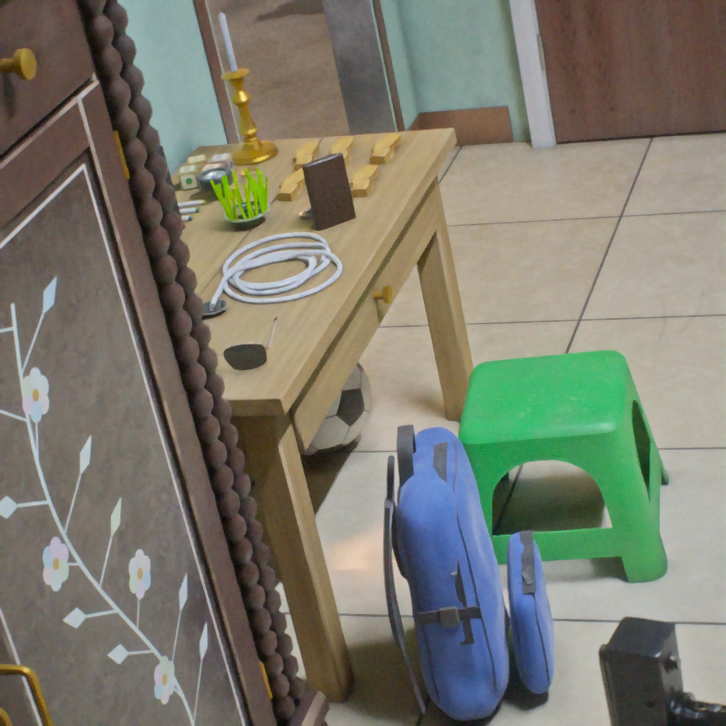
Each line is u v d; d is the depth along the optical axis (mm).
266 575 2295
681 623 2717
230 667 2223
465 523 2467
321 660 2672
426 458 2537
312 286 2705
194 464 2125
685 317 3581
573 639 2734
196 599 2137
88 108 1904
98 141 1923
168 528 2072
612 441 2756
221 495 2197
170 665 2068
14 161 1762
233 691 2229
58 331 1847
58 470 1839
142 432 2017
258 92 5364
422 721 2631
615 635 1933
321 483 3286
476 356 3607
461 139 4640
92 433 1909
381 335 3772
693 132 4405
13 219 1770
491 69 4524
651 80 4369
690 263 3790
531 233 4082
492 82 4541
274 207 3016
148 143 2018
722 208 4002
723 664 2614
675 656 1921
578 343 3572
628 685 1929
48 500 1819
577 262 3901
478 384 2941
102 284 1938
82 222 1900
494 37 4479
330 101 5164
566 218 4118
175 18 3305
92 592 1900
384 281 2894
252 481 3341
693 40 4289
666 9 4270
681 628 2707
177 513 2095
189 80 3354
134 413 2000
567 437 2764
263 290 2727
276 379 2458
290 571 2602
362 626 2869
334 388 2670
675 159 4299
